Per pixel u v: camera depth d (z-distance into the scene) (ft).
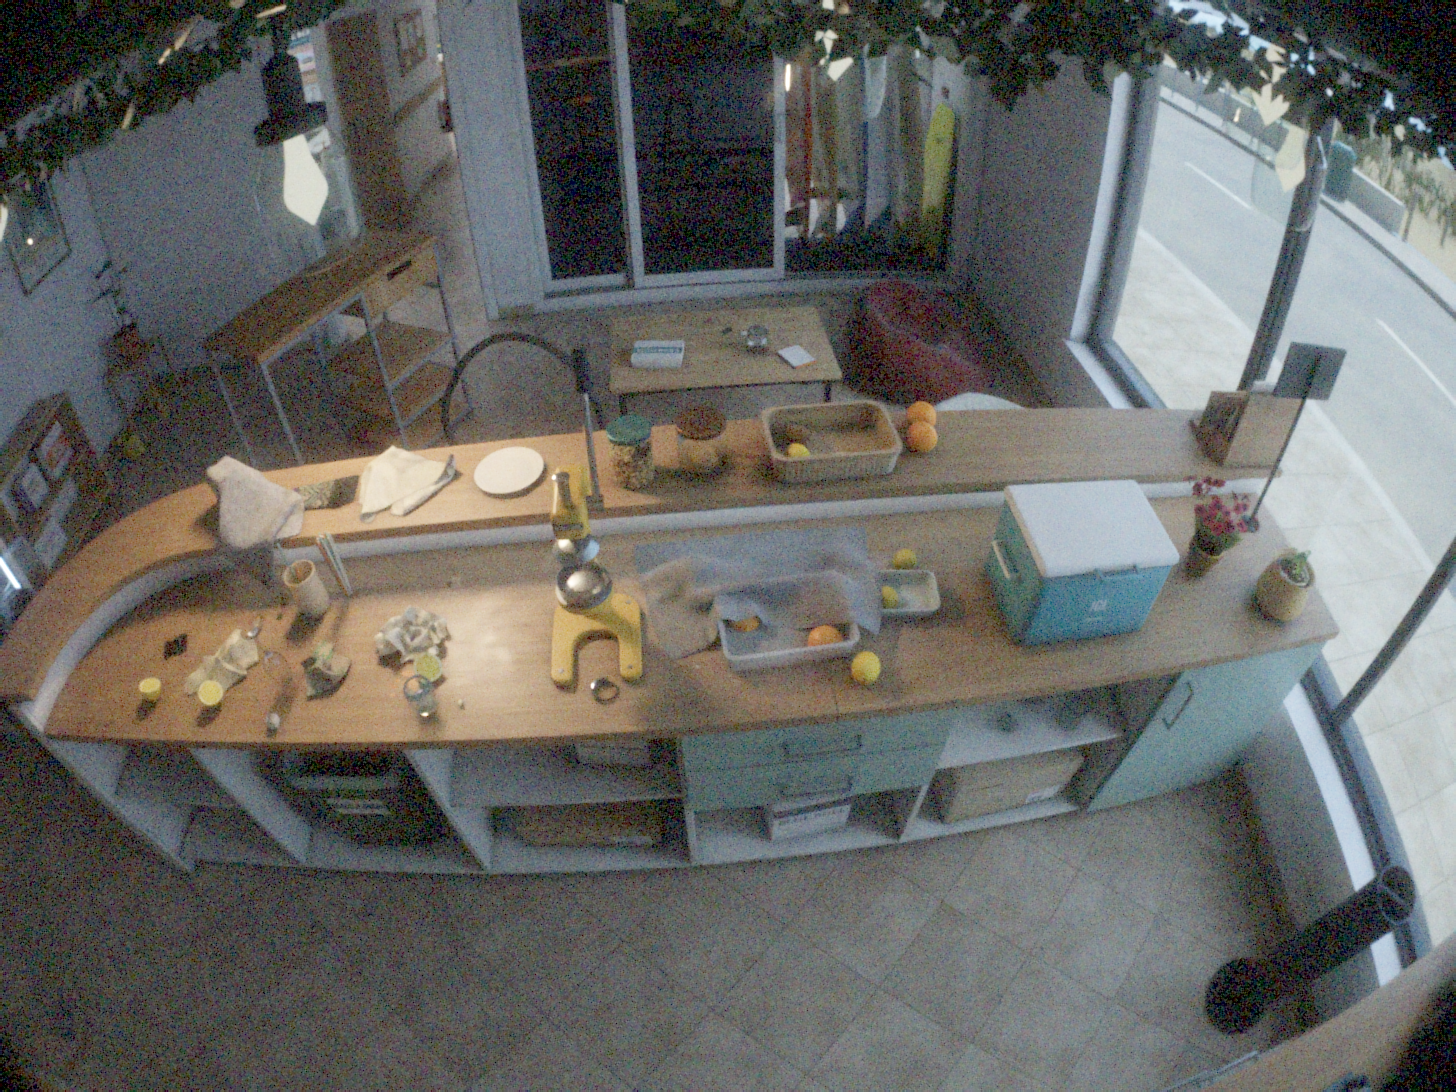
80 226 10.840
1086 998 6.148
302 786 6.230
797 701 5.295
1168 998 5.963
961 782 6.744
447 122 22.614
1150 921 6.593
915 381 12.020
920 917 6.974
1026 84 1.391
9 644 5.103
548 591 6.036
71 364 11.291
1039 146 10.710
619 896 7.281
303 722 5.233
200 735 5.123
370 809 6.595
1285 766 6.560
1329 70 1.251
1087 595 5.131
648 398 12.762
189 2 1.005
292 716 5.267
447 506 6.005
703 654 5.590
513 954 6.844
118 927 6.541
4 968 5.707
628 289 14.811
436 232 18.613
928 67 14.352
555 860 7.192
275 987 6.375
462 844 7.295
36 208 9.196
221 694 5.276
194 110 10.407
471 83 11.331
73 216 10.518
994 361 13.388
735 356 11.032
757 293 15.031
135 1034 5.647
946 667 5.422
